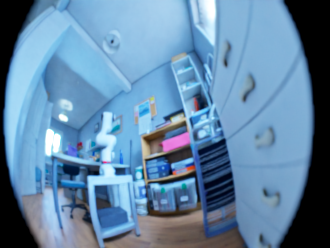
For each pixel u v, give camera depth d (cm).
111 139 93.9
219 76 39.3
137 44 161.1
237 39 16.3
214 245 28.3
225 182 45.6
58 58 97.5
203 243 35.3
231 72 27.0
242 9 8.2
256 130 18.2
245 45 14.0
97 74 185.2
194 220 70.1
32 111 47.2
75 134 338.1
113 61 175.3
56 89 148.1
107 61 159.1
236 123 32.6
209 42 102.2
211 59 121.4
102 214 56.4
